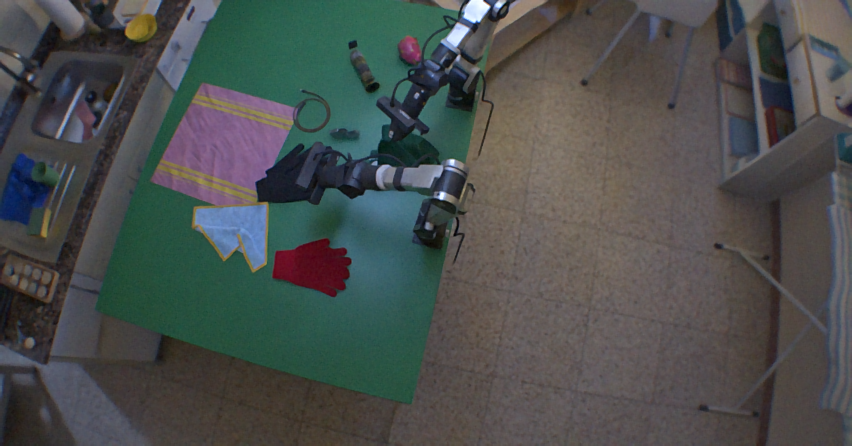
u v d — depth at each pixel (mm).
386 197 1413
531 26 2490
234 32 1590
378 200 1410
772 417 1911
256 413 2023
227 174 1434
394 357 1286
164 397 2032
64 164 1397
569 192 2317
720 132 2415
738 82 2390
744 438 1966
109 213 1507
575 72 2515
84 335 1460
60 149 1403
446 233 1338
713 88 2508
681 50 2580
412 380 1269
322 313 1319
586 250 2235
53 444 1941
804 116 1616
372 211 1401
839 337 1248
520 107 2447
